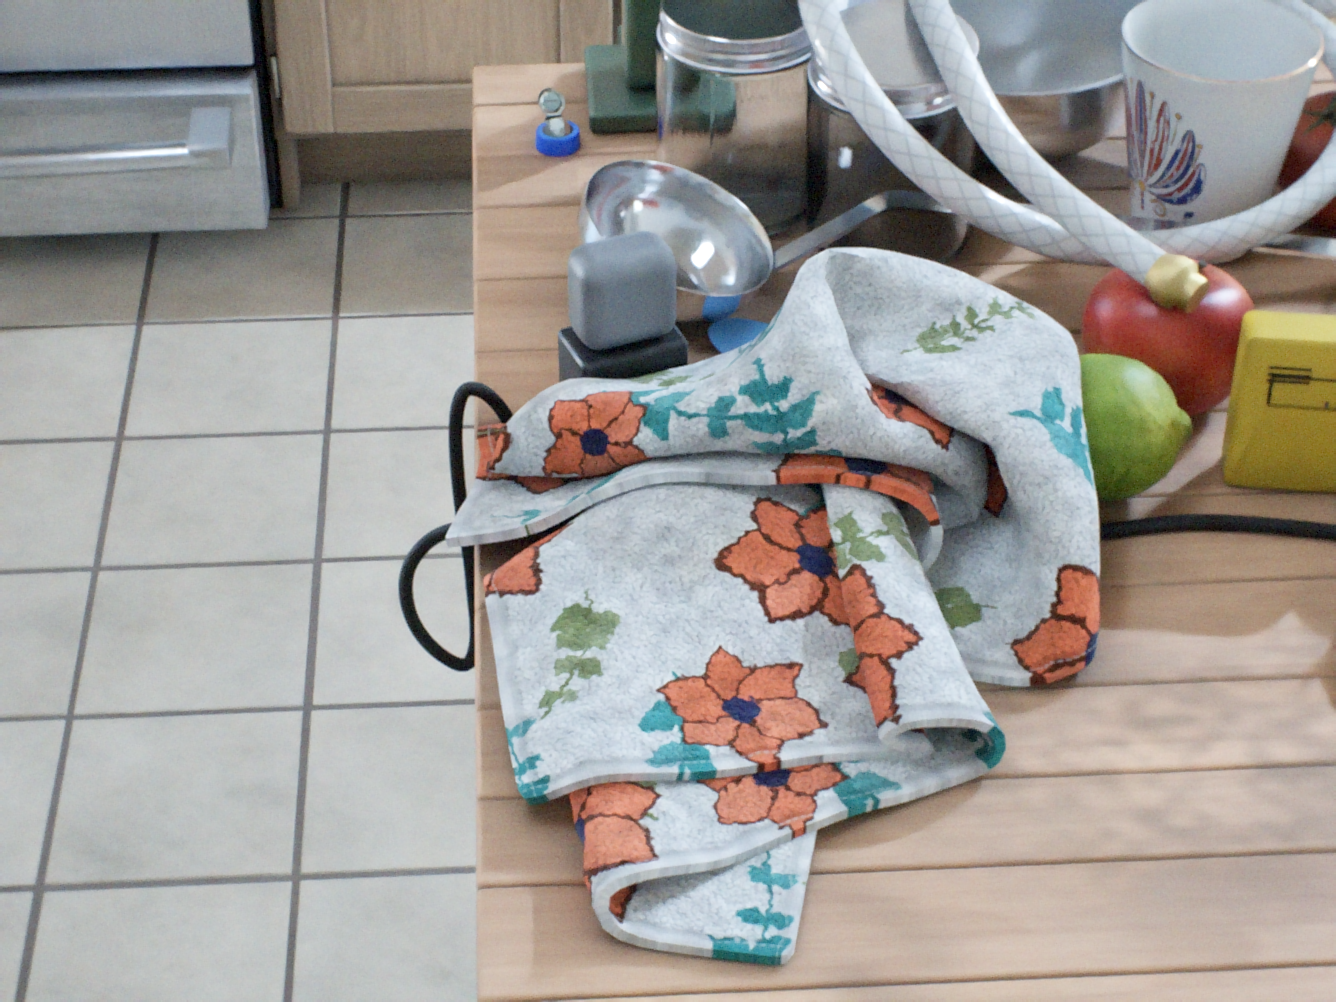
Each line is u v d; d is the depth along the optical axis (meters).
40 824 2.157
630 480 0.964
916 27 1.113
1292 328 0.992
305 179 2.965
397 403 2.630
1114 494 1.000
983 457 0.979
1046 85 1.269
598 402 0.986
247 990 2.014
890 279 0.990
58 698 2.279
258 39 2.755
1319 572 0.988
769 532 0.948
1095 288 1.058
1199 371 1.037
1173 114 1.102
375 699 2.280
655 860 0.842
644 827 0.857
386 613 2.371
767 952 0.829
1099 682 0.939
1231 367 1.040
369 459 2.556
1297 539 1.003
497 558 0.993
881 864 0.866
